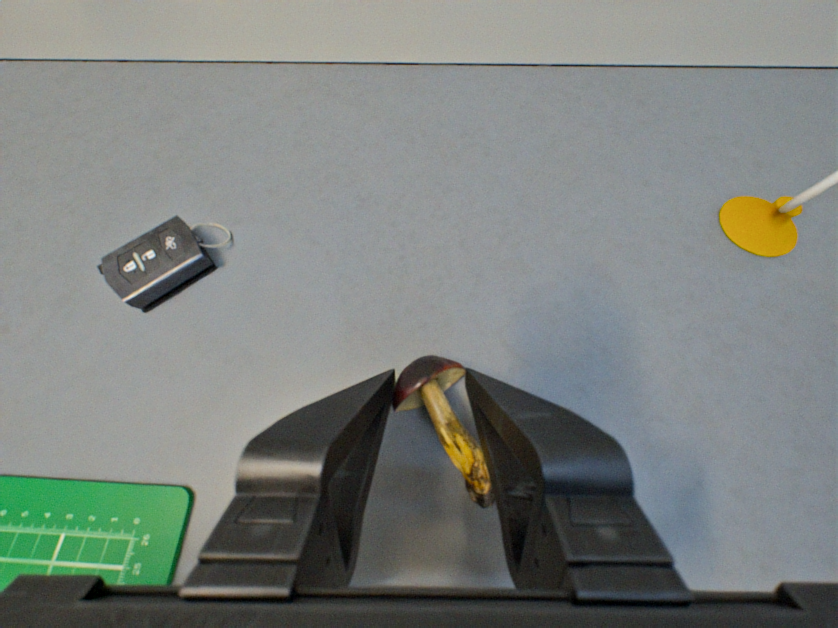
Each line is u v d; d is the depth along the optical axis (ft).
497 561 0.410
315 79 0.751
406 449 0.460
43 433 0.478
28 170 0.666
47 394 0.499
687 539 0.415
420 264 0.568
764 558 0.406
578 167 0.640
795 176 0.621
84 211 0.625
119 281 0.517
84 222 0.616
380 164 0.653
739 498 0.430
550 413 0.280
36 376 0.509
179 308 0.547
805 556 0.406
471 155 0.657
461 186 0.629
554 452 0.220
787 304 0.528
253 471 0.219
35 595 0.171
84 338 0.531
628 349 0.506
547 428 0.251
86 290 0.563
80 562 0.410
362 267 0.568
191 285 0.562
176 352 0.519
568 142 0.665
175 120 0.711
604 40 0.701
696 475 0.441
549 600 0.175
